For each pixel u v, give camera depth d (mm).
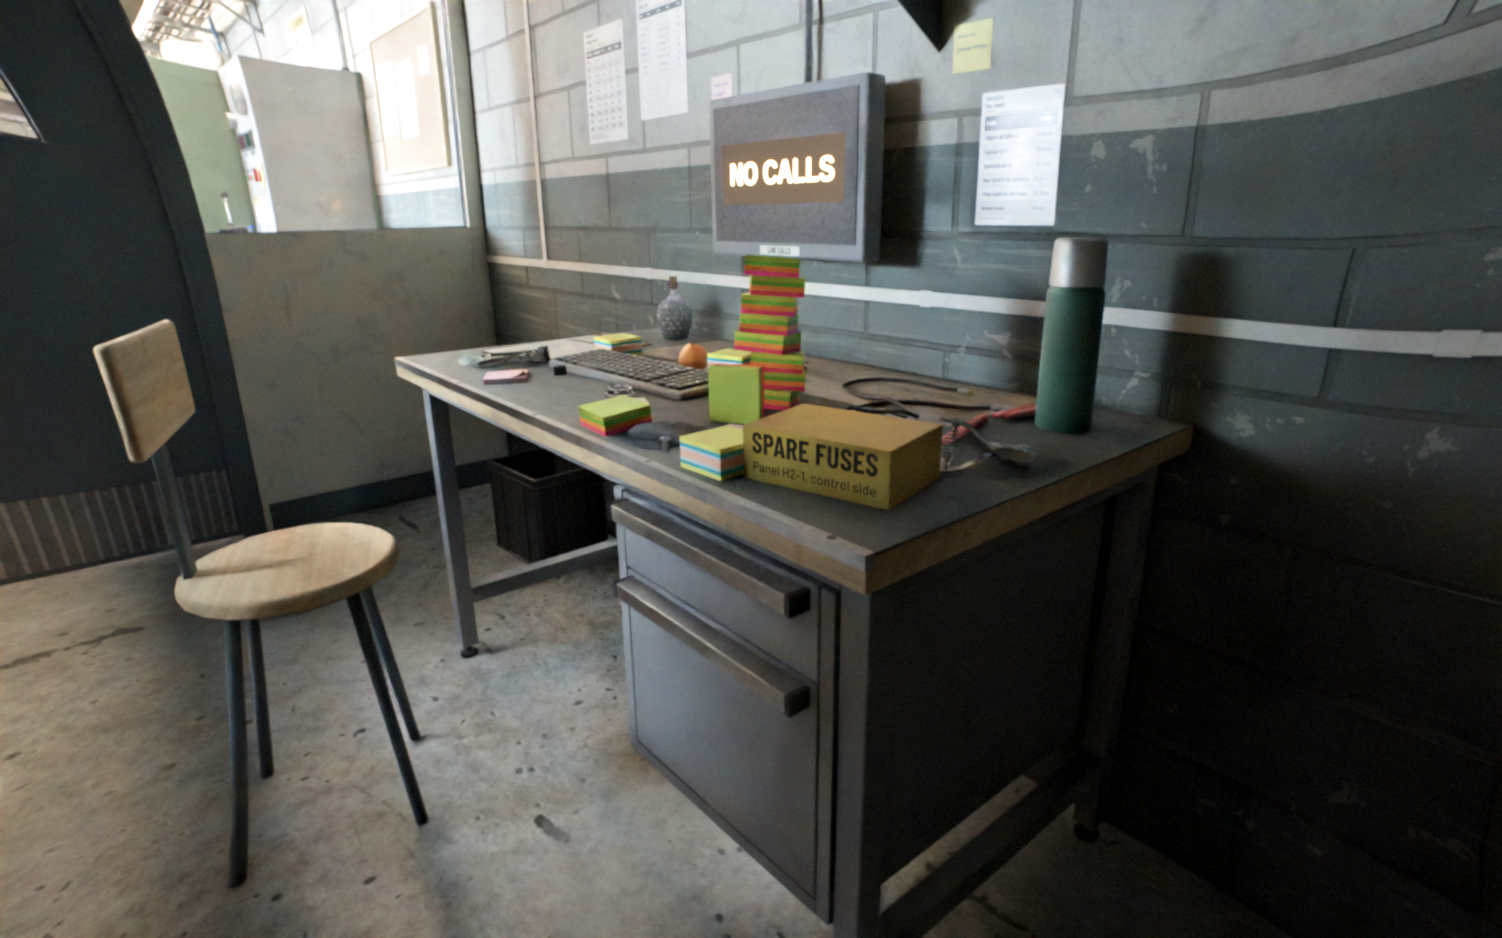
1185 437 1130
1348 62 943
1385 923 1111
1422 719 1016
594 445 1080
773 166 1565
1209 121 1049
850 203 1431
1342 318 981
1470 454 929
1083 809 1335
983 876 1088
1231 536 1133
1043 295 1287
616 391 1347
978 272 1372
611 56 2101
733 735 1018
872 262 1551
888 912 1005
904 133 1433
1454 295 912
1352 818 1097
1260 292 1043
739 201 1664
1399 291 940
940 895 1029
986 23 1265
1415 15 910
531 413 1236
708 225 1926
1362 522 1008
